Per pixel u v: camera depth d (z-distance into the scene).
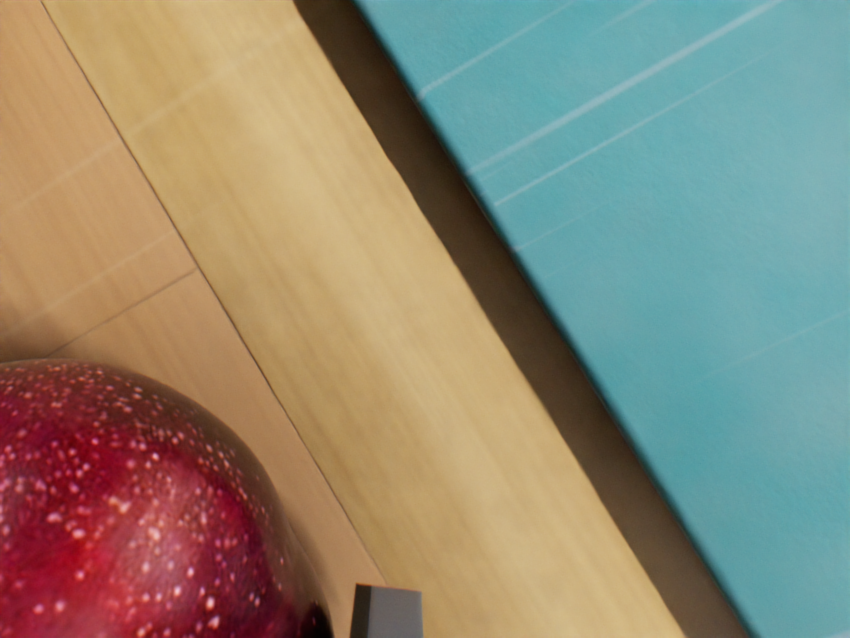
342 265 0.117
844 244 0.095
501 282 0.112
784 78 0.095
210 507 0.091
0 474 0.088
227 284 0.121
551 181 0.102
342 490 0.119
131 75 0.123
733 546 0.100
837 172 0.094
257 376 0.121
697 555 0.102
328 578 0.121
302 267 0.118
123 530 0.086
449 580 0.117
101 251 0.126
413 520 0.117
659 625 0.110
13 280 0.130
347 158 0.116
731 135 0.097
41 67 0.126
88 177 0.126
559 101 0.101
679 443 0.100
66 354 0.129
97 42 0.124
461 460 0.115
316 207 0.117
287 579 0.095
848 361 0.095
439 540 0.116
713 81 0.097
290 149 0.118
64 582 0.083
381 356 0.117
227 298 0.122
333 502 0.120
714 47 0.096
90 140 0.125
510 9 0.102
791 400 0.097
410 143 0.113
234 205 0.120
